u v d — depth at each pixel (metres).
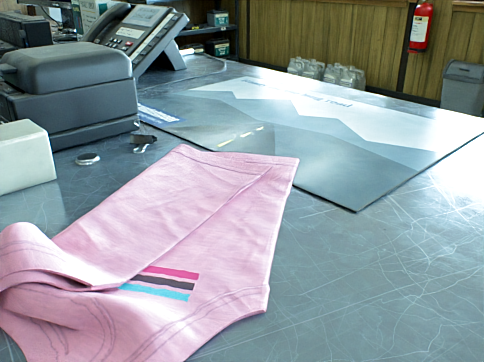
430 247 0.386
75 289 0.311
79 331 0.297
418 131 0.639
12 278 0.306
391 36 4.116
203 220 0.415
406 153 0.567
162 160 0.525
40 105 0.549
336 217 0.433
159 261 0.366
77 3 1.185
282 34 5.146
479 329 0.300
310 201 0.462
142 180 0.477
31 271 0.310
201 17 5.709
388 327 0.303
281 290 0.338
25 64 0.543
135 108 0.638
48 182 0.510
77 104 0.579
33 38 1.258
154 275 0.349
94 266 0.354
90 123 0.600
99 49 0.602
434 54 3.858
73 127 0.586
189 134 0.639
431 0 3.746
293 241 0.397
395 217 0.432
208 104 0.772
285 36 5.119
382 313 0.315
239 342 0.292
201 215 0.423
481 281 0.345
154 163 0.520
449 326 0.303
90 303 0.296
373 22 4.215
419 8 3.682
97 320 0.294
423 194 0.473
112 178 0.517
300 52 5.015
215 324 0.301
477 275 0.351
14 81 0.577
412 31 3.786
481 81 3.363
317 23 4.720
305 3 4.765
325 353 0.283
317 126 0.663
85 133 0.600
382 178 0.503
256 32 5.465
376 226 0.417
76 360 0.275
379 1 4.095
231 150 0.583
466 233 0.405
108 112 0.612
